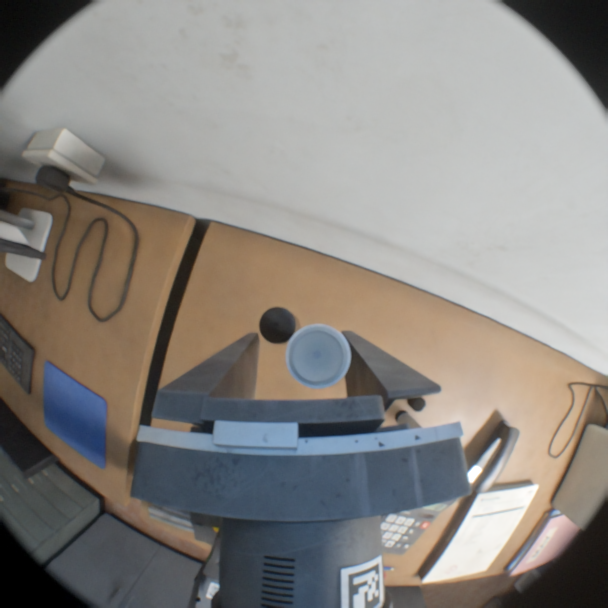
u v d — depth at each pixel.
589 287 0.132
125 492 0.401
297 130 0.133
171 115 0.139
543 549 0.301
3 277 0.441
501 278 0.219
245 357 0.127
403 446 0.061
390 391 0.073
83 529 0.878
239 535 0.053
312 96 0.101
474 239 0.176
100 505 1.102
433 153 0.110
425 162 0.120
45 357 0.421
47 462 0.388
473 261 0.216
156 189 0.326
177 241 0.412
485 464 0.362
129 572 0.744
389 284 0.394
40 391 0.419
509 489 0.340
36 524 0.594
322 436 0.076
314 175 0.182
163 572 0.859
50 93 0.101
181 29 0.065
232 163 0.199
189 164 0.219
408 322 0.390
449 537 0.353
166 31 0.066
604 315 0.150
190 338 0.405
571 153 0.057
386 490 0.053
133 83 0.104
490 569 0.345
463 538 0.337
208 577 0.192
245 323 0.401
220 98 0.116
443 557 0.336
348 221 0.249
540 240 0.127
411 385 0.075
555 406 0.364
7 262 0.429
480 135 0.082
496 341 0.380
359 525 0.054
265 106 0.117
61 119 0.144
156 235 0.415
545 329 0.300
